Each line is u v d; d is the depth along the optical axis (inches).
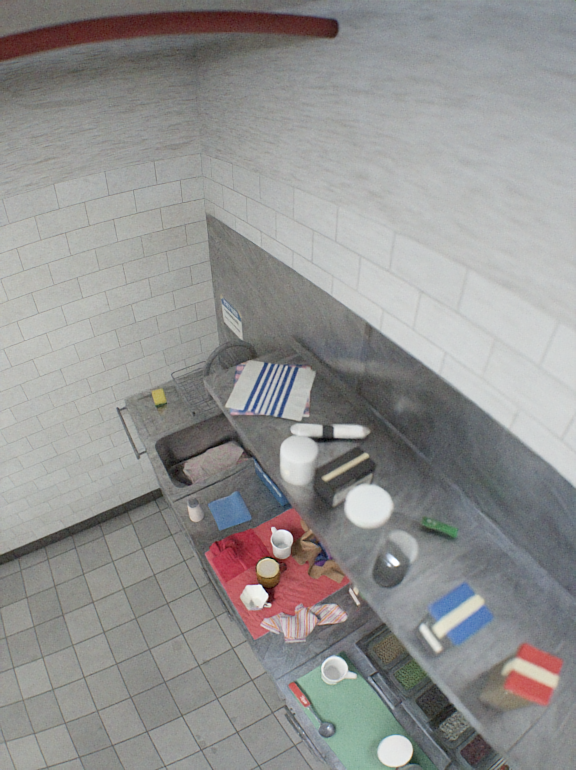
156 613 80.17
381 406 44.16
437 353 34.56
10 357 61.91
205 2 28.09
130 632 76.32
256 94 42.29
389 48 25.48
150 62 48.21
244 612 49.39
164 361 81.07
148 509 100.56
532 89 18.61
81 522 92.53
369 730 37.72
